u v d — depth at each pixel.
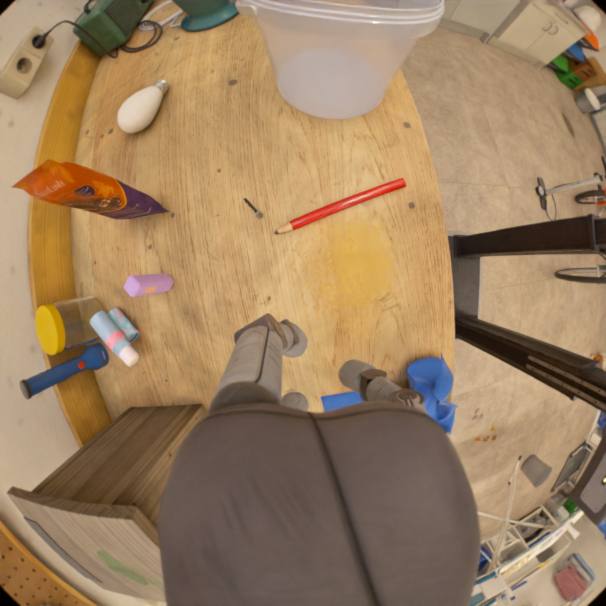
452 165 1.089
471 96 1.006
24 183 0.101
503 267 1.149
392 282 0.293
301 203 0.284
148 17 0.222
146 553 0.097
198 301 0.302
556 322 1.175
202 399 0.320
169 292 0.302
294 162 0.277
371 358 0.305
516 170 1.062
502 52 0.885
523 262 1.138
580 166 0.990
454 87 1.005
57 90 0.173
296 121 0.270
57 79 0.170
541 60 0.707
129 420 0.281
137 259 0.298
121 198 0.194
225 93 0.264
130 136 0.273
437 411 0.306
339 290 0.295
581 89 0.706
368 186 0.279
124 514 0.099
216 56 0.253
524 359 0.516
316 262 0.292
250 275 0.296
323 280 0.295
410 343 0.302
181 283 0.300
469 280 0.921
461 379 1.239
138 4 0.172
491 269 1.154
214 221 0.289
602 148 0.901
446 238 0.283
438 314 0.296
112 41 0.201
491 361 1.221
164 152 0.277
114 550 0.090
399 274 0.291
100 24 0.137
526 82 0.920
